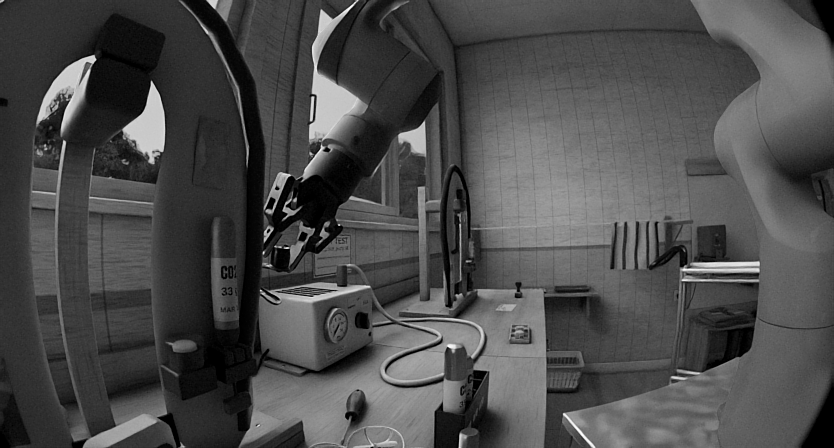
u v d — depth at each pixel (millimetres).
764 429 122
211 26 273
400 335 835
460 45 2738
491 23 2364
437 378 534
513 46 2553
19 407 84
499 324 902
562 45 2379
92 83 153
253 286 328
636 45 2107
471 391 354
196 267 269
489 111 2619
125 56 174
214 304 265
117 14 158
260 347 666
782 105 136
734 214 1724
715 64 1784
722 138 249
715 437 185
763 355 157
